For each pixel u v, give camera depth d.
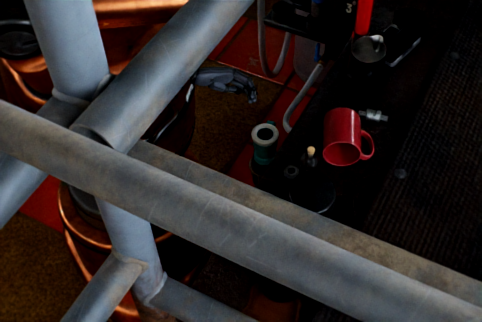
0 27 0.926
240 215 0.218
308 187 1.160
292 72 2.600
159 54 0.512
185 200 0.222
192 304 0.763
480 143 1.342
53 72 0.486
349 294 0.201
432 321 0.192
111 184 0.231
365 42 1.435
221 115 2.453
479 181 1.278
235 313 0.758
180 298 0.769
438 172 1.295
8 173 0.459
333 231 0.500
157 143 1.271
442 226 1.211
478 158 1.316
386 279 0.200
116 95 0.483
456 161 1.313
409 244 1.188
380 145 1.369
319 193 1.153
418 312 0.194
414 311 0.194
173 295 0.772
